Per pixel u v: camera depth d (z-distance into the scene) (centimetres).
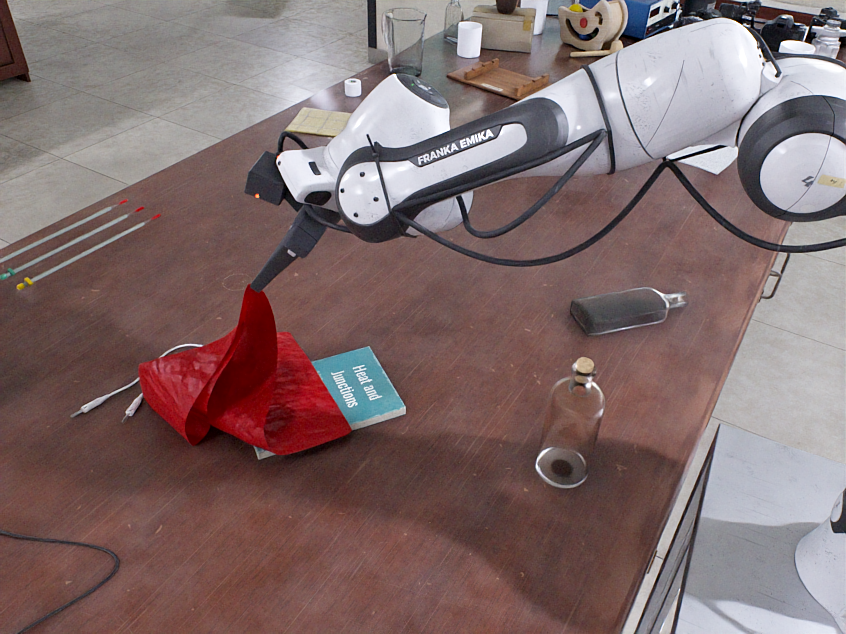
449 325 123.9
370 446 102.1
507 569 87.8
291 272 134.2
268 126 183.2
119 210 148.8
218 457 99.6
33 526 90.1
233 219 147.9
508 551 89.8
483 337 121.8
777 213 61.1
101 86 424.4
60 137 370.8
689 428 107.3
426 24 438.2
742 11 258.0
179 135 378.3
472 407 108.9
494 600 84.6
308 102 196.0
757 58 62.9
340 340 119.7
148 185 157.4
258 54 476.8
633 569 88.5
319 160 86.3
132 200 152.2
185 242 140.6
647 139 66.6
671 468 101.2
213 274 132.8
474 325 124.2
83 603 82.5
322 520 92.3
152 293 127.6
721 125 65.5
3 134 370.7
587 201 159.5
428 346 119.4
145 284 129.6
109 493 94.3
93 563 86.4
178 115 397.5
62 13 525.0
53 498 93.4
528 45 232.4
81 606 82.2
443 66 221.5
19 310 122.6
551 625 82.5
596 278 136.6
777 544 96.6
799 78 62.4
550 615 83.5
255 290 101.0
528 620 82.9
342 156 84.7
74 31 496.2
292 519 92.2
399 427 105.2
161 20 522.5
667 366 117.9
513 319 125.9
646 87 64.4
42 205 318.6
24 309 122.8
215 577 85.5
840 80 61.4
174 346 117.0
